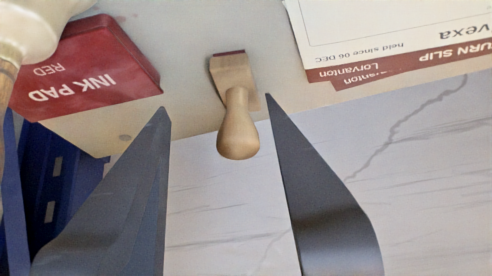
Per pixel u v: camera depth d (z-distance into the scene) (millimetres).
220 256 472
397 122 462
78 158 451
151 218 170
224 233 482
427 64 343
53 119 401
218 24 307
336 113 492
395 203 430
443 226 406
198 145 542
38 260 131
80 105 355
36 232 483
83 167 454
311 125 497
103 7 291
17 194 416
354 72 347
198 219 500
